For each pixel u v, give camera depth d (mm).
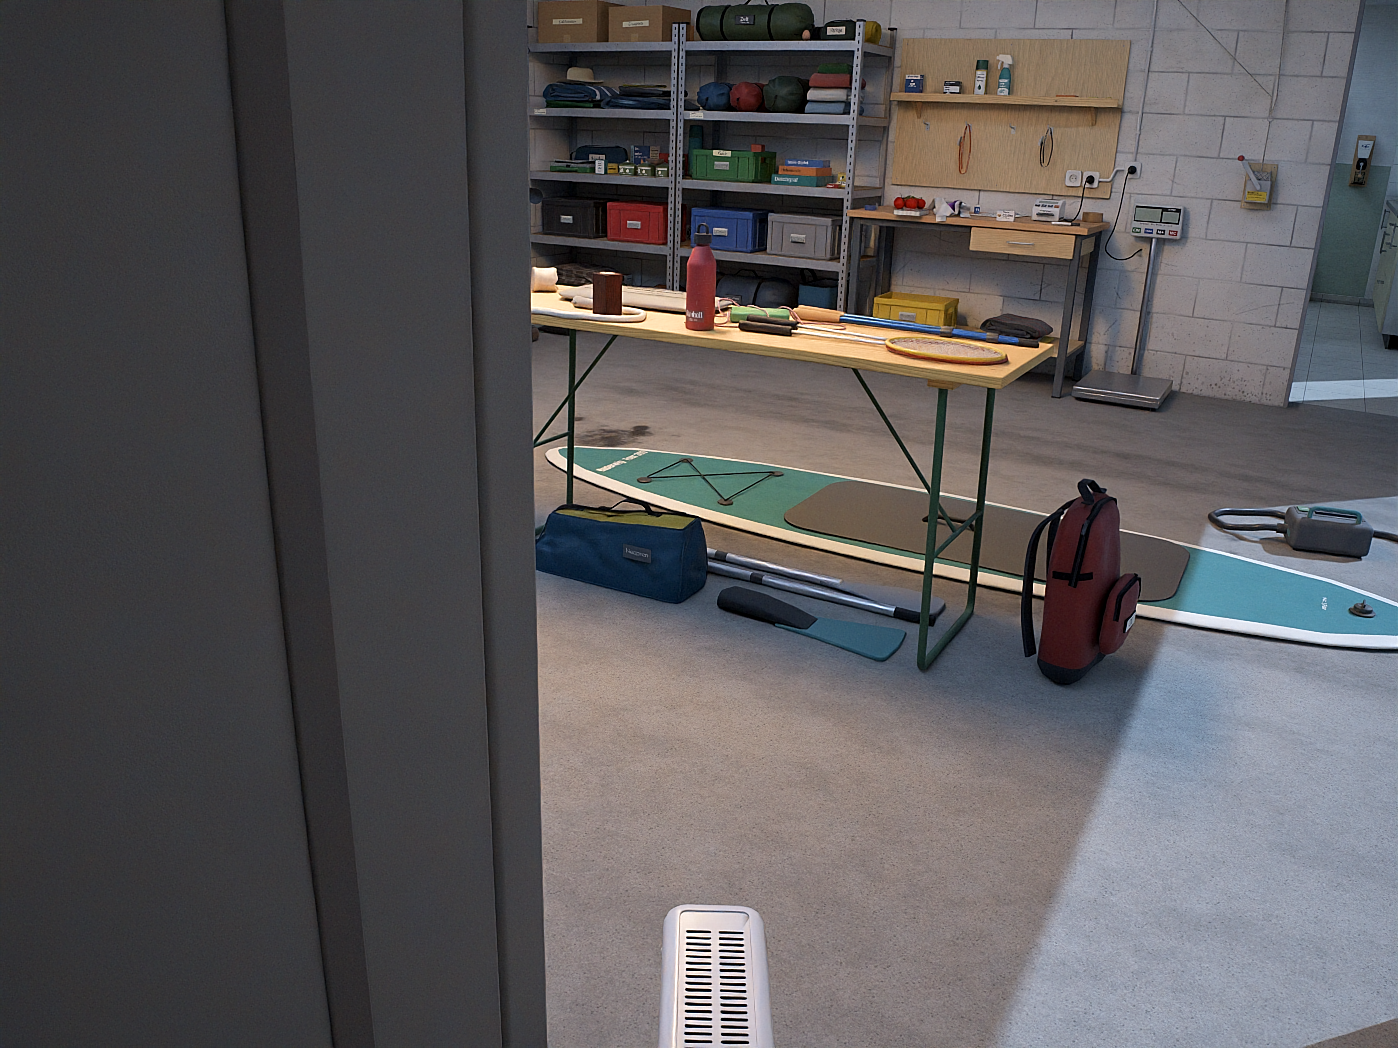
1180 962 1767
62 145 158
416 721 255
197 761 202
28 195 155
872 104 6212
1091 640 2614
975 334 2772
